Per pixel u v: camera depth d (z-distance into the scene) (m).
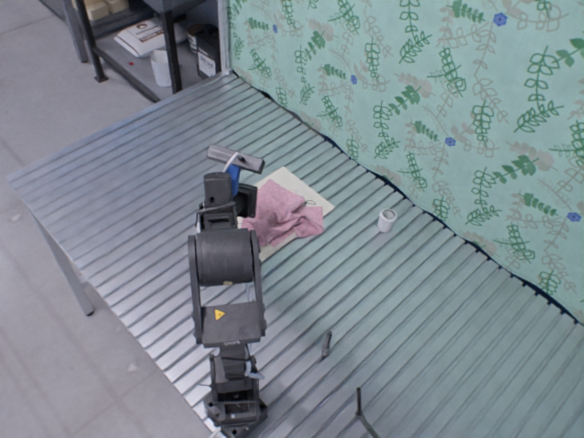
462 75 1.094
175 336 1.136
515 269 1.276
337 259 1.289
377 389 1.082
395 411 1.055
